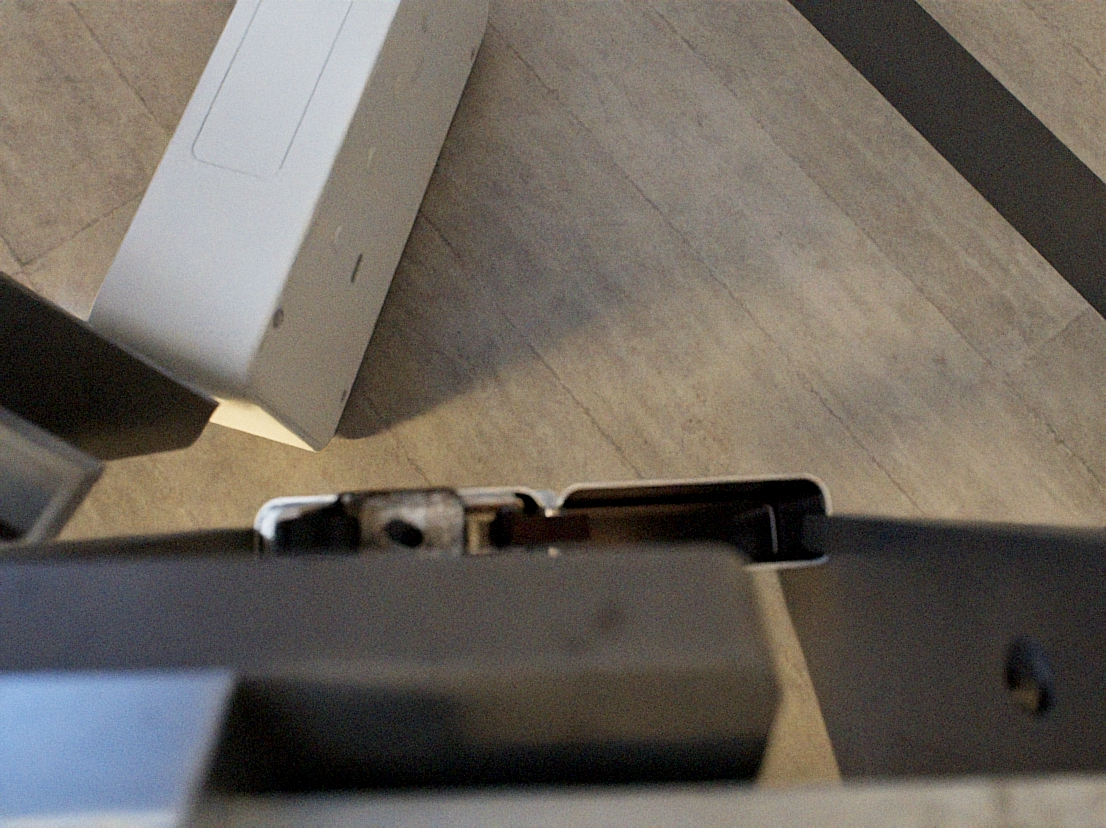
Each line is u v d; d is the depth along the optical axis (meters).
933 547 0.084
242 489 0.247
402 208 0.253
